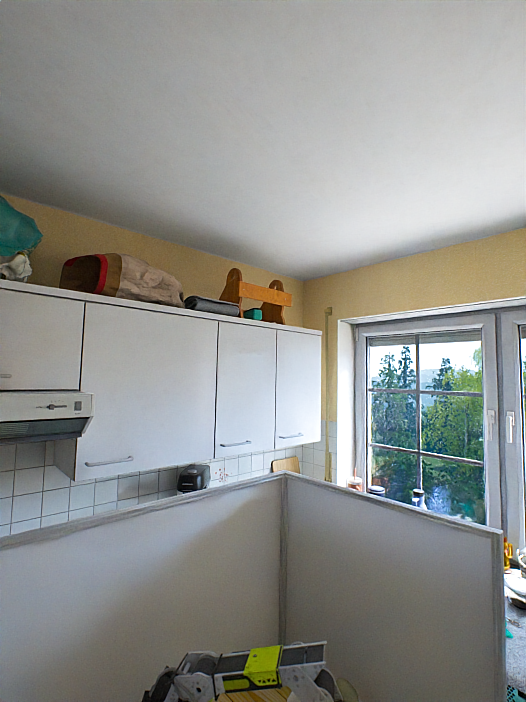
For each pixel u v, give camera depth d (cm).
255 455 225.4
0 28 74.0
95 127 104.2
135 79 86.8
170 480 185.3
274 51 78.6
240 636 118.0
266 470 231.1
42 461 146.8
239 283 180.6
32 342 118.9
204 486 173.1
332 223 166.5
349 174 126.0
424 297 197.3
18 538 75.9
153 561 98.5
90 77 86.4
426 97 90.5
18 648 76.4
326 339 241.9
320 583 120.6
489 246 174.9
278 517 132.8
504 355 182.9
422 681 94.4
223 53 79.3
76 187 138.5
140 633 95.0
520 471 174.9
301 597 126.0
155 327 149.1
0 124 103.4
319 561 121.5
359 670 107.8
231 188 137.2
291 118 99.2
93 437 130.5
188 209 155.4
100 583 88.7
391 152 113.1
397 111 95.6
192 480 167.3
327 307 246.4
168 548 101.8
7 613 75.4
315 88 88.6
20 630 76.8
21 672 76.5
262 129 103.9
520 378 179.1
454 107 93.6
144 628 95.8
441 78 84.6
